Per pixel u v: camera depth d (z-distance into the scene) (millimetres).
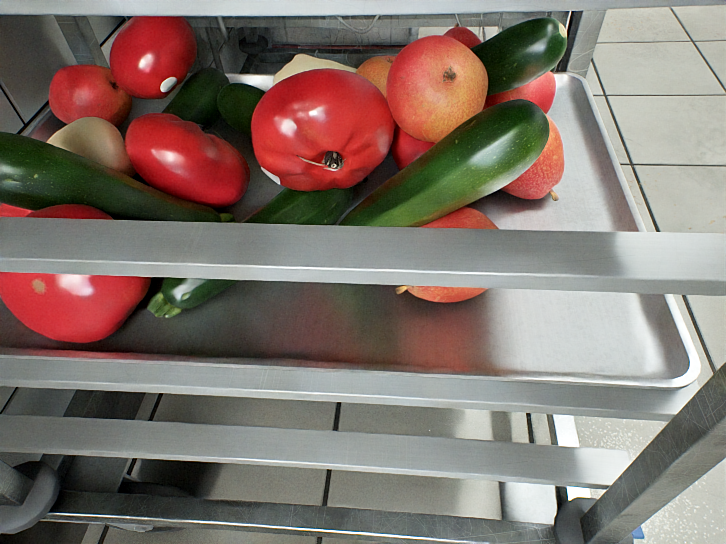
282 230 279
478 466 458
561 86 597
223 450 478
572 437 591
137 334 399
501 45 448
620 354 368
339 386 366
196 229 283
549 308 397
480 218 372
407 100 346
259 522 546
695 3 155
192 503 562
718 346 869
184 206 423
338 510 550
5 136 359
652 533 689
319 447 476
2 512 543
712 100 1345
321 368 351
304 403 833
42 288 342
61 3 171
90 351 370
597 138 518
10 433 501
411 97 343
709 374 836
